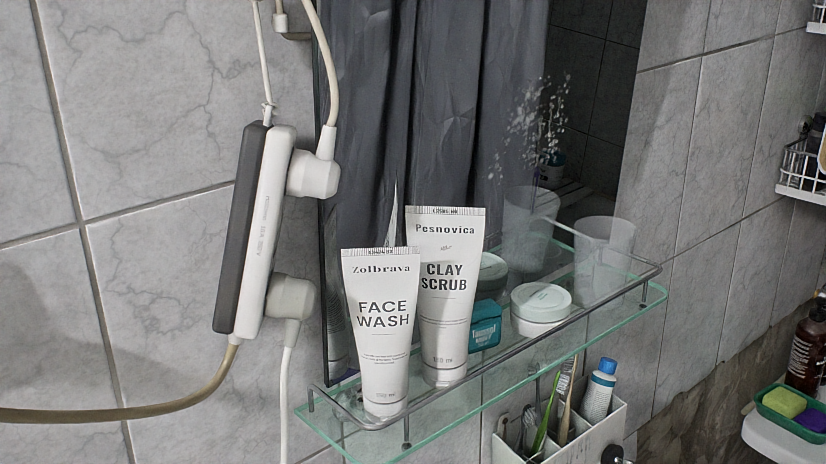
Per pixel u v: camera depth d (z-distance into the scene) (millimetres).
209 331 629
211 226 600
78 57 496
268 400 696
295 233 657
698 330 1287
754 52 1114
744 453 1679
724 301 1323
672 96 1000
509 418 968
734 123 1141
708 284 1257
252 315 580
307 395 703
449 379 731
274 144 550
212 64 559
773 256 1409
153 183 557
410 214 688
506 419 960
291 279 600
